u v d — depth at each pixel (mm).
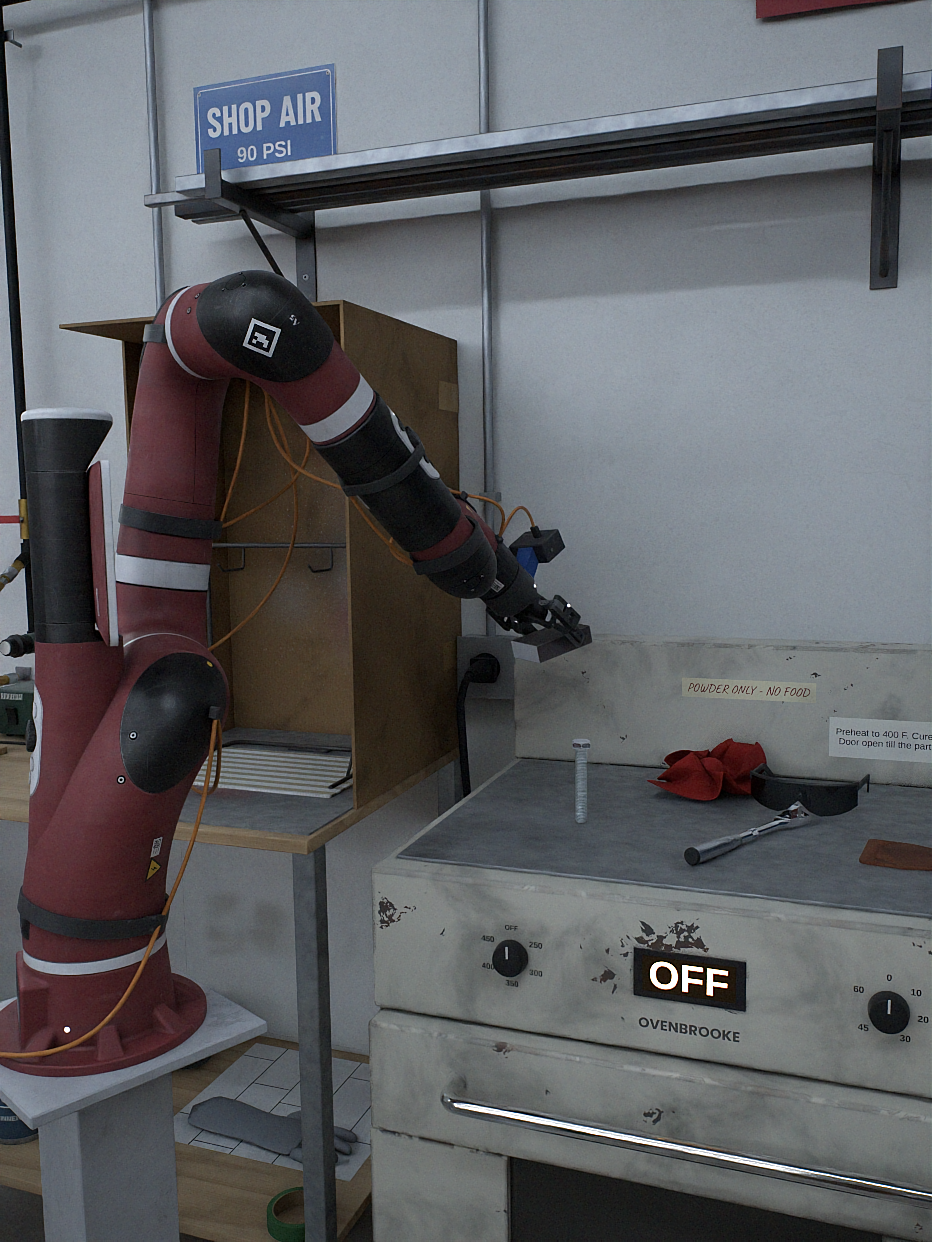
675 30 1740
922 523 1690
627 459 1842
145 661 1066
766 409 1753
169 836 1057
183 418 1220
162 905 1080
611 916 1191
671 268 1782
